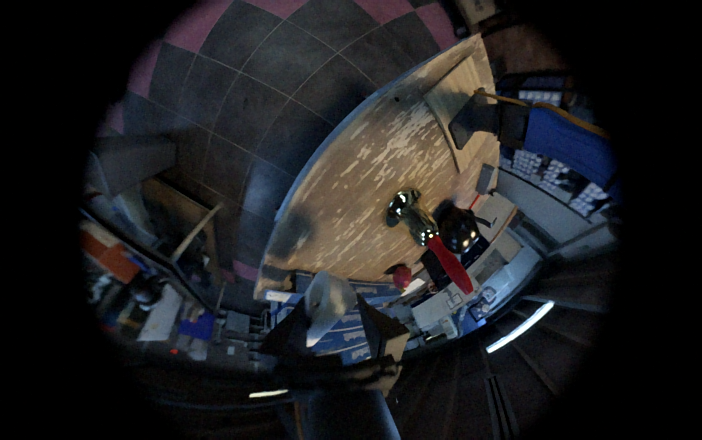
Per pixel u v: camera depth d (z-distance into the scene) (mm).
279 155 700
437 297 1950
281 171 782
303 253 269
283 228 214
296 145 695
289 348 53
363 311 106
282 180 829
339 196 205
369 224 262
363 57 311
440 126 144
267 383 1179
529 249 1049
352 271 369
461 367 767
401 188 223
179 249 255
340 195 204
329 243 268
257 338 2527
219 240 916
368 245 305
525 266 1046
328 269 332
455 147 167
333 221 234
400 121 138
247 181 719
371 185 206
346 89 491
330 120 638
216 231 839
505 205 699
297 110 525
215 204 686
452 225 239
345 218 237
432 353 1785
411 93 103
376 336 73
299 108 519
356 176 189
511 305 991
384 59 323
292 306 285
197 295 384
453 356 1288
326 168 169
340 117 637
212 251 781
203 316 536
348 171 181
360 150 163
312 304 122
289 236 229
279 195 897
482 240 1631
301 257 276
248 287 1656
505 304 1124
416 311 2136
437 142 167
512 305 956
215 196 647
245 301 2087
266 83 309
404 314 3565
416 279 614
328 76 397
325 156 157
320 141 727
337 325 327
